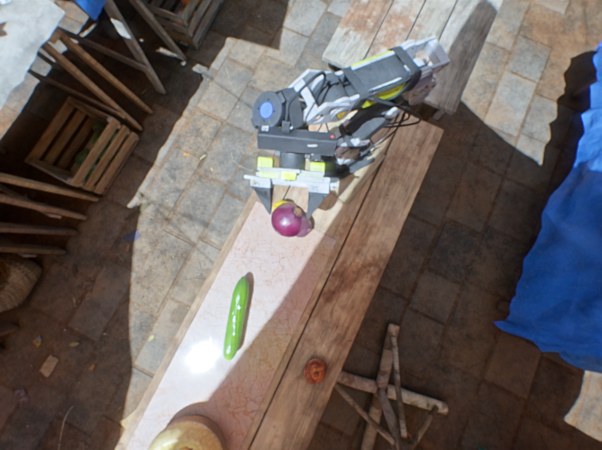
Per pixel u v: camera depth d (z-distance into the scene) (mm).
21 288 1459
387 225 861
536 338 1114
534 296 1235
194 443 675
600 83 1412
